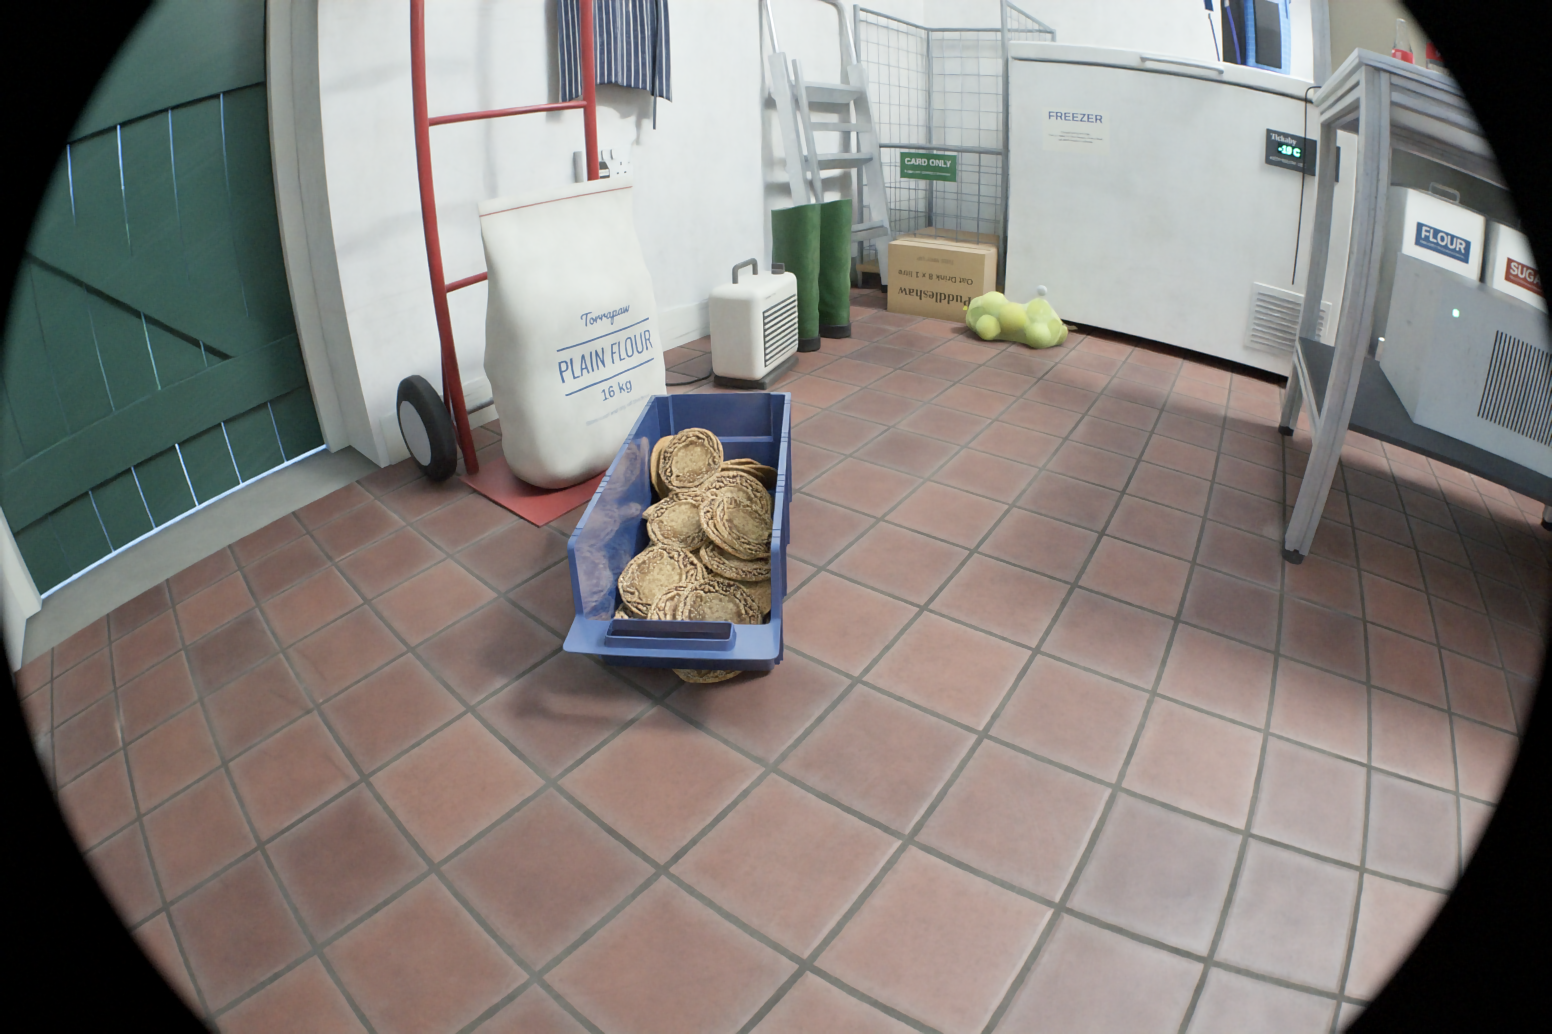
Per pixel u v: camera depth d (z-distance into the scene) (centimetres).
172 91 77.7
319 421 131.0
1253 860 46.4
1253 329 154.3
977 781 60.6
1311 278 110.7
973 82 235.1
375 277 112.2
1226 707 64.2
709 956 45.7
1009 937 45.4
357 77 93.8
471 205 123.9
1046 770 60.8
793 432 131.7
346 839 52.1
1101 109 156.4
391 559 96.1
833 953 45.8
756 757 65.0
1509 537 83.3
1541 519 86.8
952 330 191.0
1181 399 145.3
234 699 66.6
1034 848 53.0
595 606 74.0
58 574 82.1
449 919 46.5
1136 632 77.4
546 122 130.7
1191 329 166.8
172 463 103.7
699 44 155.5
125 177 77.3
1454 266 114.2
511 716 69.3
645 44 134.9
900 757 64.2
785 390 151.1
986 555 94.1
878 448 124.7
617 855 54.4
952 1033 38.3
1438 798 43.9
